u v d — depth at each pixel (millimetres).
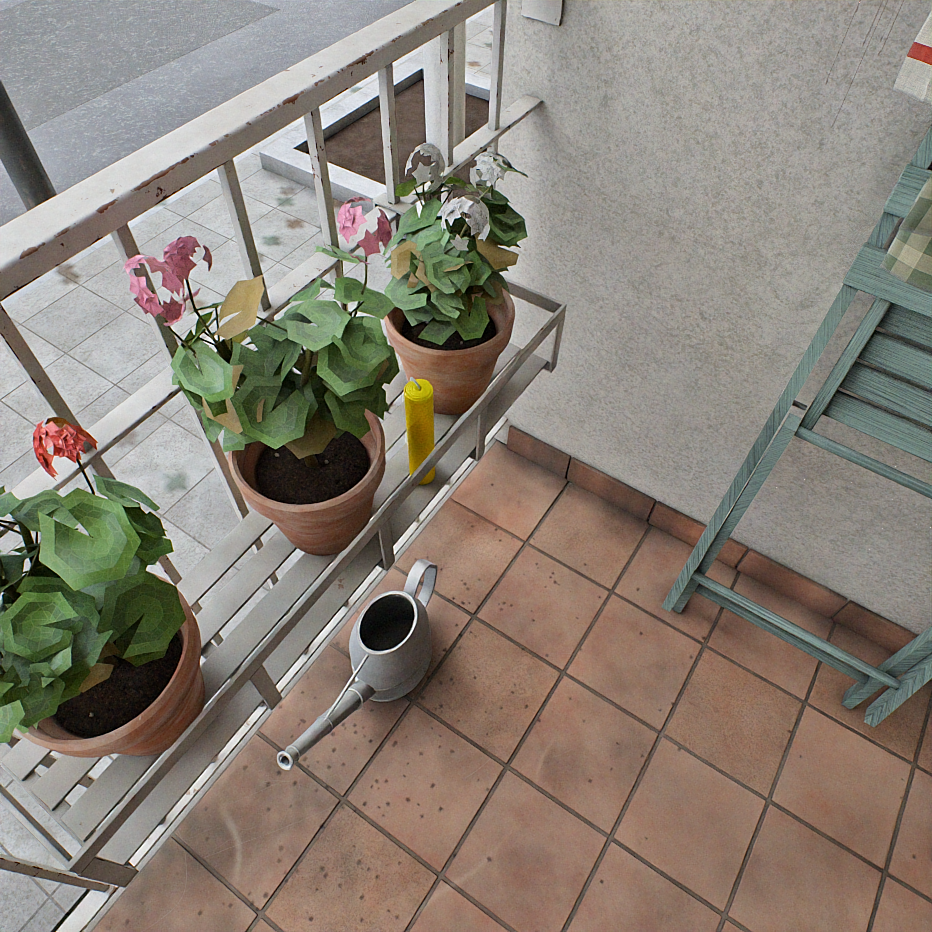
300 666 1213
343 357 509
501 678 1300
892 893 1094
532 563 1447
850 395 955
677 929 1063
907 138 764
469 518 1511
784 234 920
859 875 1109
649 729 1247
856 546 1222
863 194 830
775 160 863
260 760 1205
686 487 1376
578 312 1227
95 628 474
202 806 1158
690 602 1399
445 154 864
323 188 697
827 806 1172
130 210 505
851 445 1085
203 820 1145
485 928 1061
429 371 806
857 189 830
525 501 1540
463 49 2132
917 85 591
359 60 633
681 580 1247
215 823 1143
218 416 561
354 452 725
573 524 1506
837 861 1121
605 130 966
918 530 1120
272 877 1098
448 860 1119
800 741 1237
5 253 453
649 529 1504
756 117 841
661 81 877
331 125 2404
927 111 736
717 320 1073
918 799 1179
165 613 501
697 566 1267
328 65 622
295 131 2368
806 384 1058
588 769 1205
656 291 1102
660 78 875
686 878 1105
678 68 854
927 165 737
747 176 897
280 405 564
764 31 774
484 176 705
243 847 1123
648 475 1418
